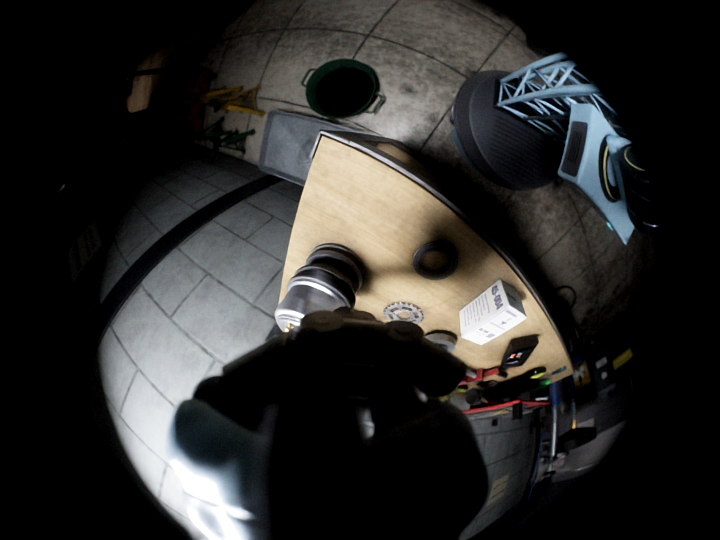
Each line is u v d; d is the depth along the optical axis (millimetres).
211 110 683
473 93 296
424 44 263
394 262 228
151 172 551
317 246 243
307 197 196
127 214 364
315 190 187
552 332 207
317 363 68
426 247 191
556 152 266
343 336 80
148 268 370
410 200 165
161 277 400
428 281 232
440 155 741
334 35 290
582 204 427
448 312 262
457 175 784
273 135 761
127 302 270
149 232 429
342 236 223
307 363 64
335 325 84
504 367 298
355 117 712
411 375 65
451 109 521
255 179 944
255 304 547
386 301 288
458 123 452
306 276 189
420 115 615
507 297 163
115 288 240
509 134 349
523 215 749
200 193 683
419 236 191
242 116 755
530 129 279
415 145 748
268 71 489
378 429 59
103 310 170
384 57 393
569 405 865
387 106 625
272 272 646
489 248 168
